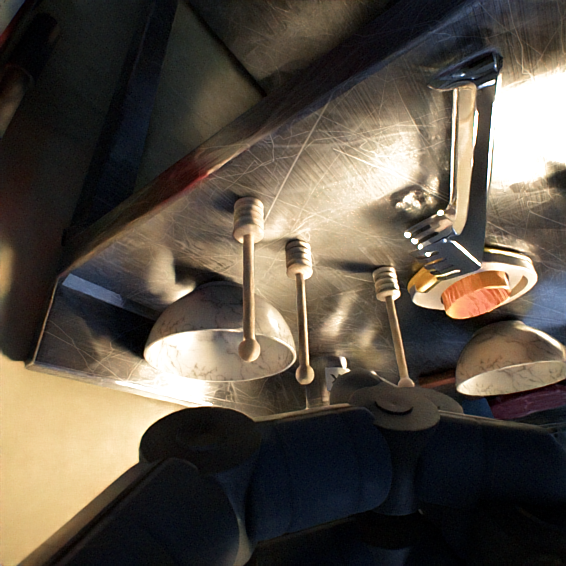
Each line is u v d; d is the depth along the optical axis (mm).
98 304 345
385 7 748
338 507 56
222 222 276
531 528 53
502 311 429
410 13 181
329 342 484
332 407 66
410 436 60
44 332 298
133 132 424
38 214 354
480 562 58
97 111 457
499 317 443
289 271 289
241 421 59
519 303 414
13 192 341
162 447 52
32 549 268
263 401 494
